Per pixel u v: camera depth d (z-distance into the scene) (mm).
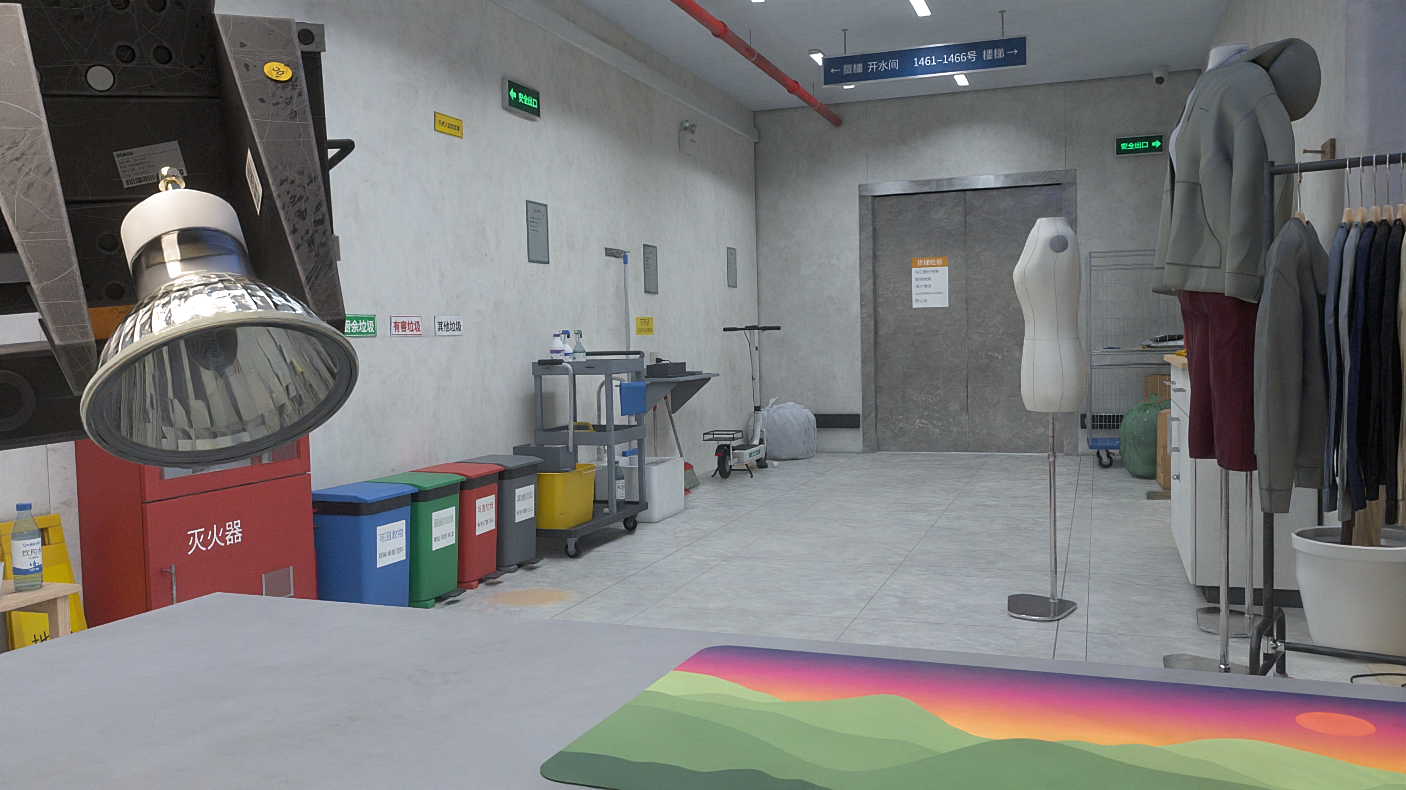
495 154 5631
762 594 4512
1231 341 3108
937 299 9502
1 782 572
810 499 7064
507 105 5695
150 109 274
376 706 678
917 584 4621
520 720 646
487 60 5563
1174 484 5042
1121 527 5810
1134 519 6040
